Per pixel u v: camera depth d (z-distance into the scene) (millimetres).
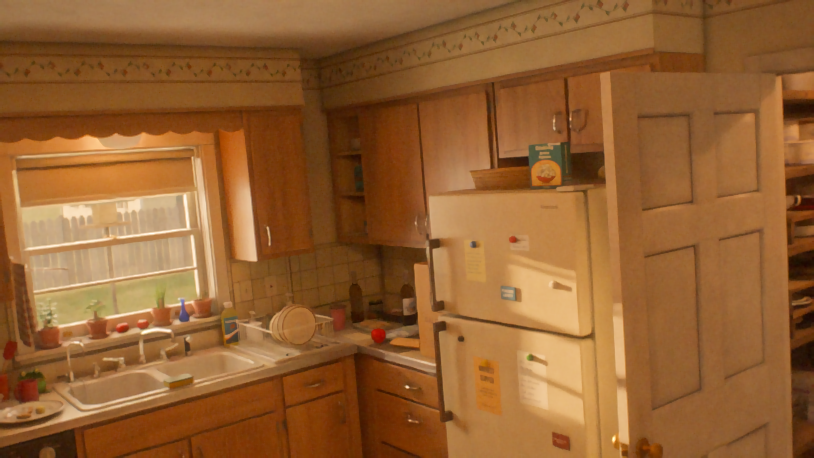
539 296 2637
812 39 2509
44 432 2887
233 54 3659
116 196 3701
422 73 3616
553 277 2575
